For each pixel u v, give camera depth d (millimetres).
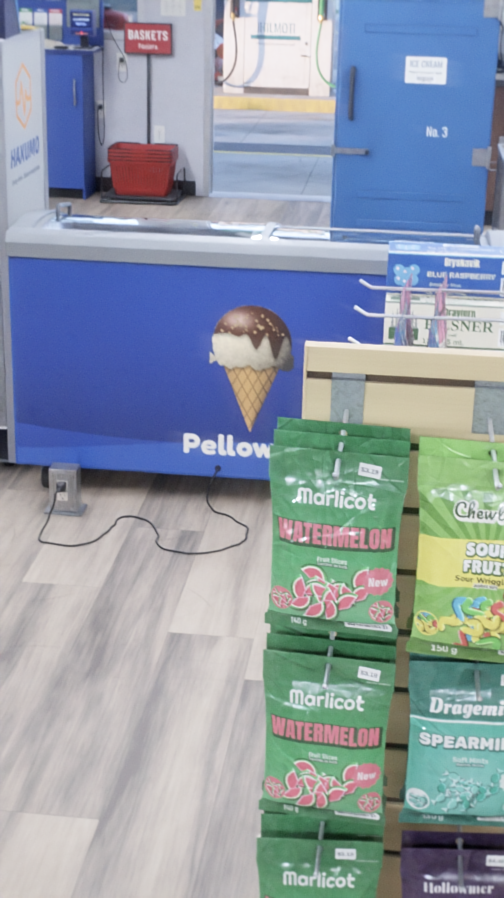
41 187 4872
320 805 1529
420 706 1486
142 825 2947
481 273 3908
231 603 3907
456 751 1494
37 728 3288
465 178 5770
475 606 1424
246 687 3484
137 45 9236
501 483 1387
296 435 1449
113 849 2869
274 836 1609
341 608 1442
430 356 1512
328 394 1540
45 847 2871
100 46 9187
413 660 1519
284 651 1484
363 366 1525
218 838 2911
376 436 1471
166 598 3927
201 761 3175
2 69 4330
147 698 3424
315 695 1489
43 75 4807
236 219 8851
